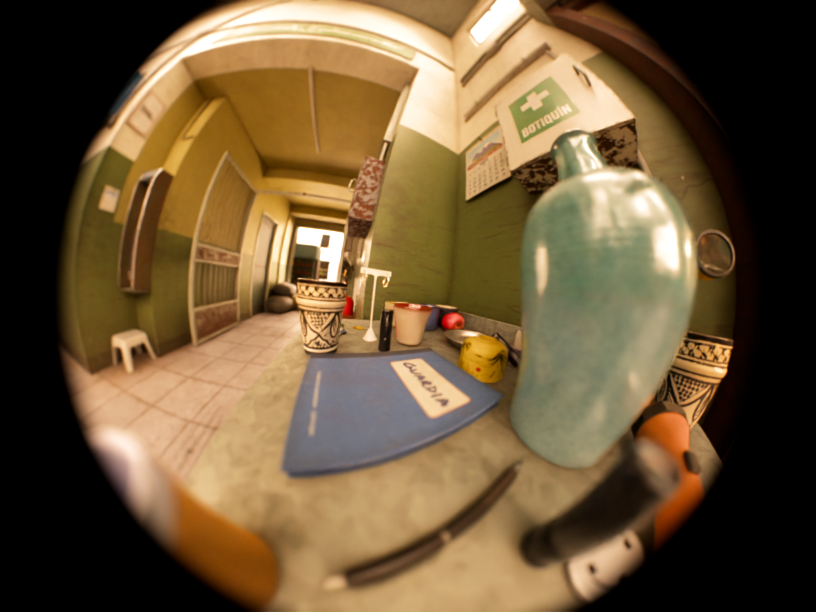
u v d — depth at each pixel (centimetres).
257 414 6.7
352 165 178.2
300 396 9.4
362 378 14.6
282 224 266.4
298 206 292.4
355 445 6.6
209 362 60.1
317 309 18.2
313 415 8.0
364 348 26.2
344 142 130.3
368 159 56.4
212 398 37.3
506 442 7.9
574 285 5.7
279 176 155.3
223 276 117.6
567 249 6.0
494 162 40.7
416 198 56.7
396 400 12.0
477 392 13.7
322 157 151.9
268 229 220.0
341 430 7.5
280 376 12.5
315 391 10.7
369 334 30.6
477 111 44.8
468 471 5.9
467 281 58.3
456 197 65.7
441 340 37.0
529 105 14.2
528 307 10.2
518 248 37.7
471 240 57.1
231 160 62.0
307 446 5.4
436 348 31.0
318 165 167.8
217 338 95.3
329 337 20.2
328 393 11.0
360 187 57.5
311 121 87.1
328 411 8.9
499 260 44.3
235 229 123.9
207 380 45.2
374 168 58.6
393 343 31.2
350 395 11.5
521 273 11.6
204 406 29.0
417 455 7.4
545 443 5.7
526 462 5.6
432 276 63.7
